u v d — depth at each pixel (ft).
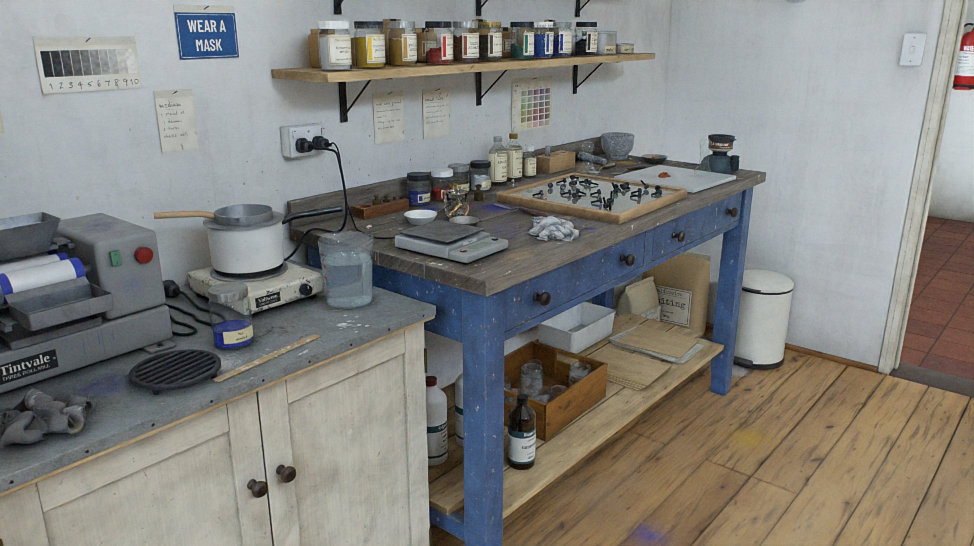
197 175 5.829
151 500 4.101
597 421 7.656
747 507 7.491
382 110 7.126
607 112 10.265
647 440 8.682
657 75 11.133
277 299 5.278
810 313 10.827
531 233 6.234
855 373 10.359
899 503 7.563
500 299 5.484
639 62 10.654
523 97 8.750
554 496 7.652
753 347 10.375
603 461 8.264
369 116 7.036
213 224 5.312
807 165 10.354
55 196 5.068
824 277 10.577
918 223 9.706
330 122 6.703
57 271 4.243
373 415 5.323
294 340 4.842
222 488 4.448
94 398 4.091
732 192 8.253
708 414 9.266
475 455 5.820
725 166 8.804
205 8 5.578
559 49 8.213
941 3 8.921
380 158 7.248
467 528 6.101
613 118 10.419
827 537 7.057
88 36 5.022
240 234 5.235
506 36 7.959
